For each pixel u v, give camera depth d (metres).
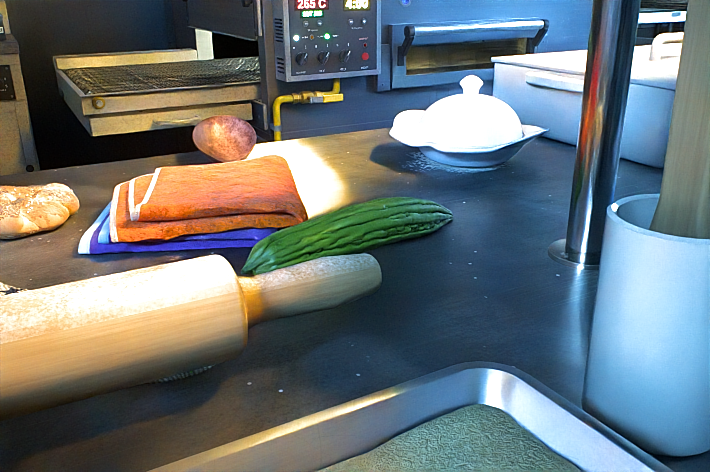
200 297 0.310
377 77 2.068
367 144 0.841
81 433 0.310
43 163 3.265
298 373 0.356
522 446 0.278
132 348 0.295
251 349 0.379
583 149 0.463
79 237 0.547
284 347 0.381
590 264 0.475
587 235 0.479
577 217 0.480
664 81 0.698
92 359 0.288
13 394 0.277
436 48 2.806
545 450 0.276
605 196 0.468
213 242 0.516
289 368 0.360
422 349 0.377
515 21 2.238
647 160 0.727
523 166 0.736
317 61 1.897
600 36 0.433
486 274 0.471
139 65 2.404
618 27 0.426
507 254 0.504
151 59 2.440
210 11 2.228
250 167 0.612
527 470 0.262
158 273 0.314
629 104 0.735
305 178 0.701
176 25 2.713
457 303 0.430
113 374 0.296
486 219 0.577
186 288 0.310
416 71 2.239
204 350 0.313
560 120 0.830
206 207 0.504
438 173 0.714
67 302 0.291
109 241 0.505
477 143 0.698
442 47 2.852
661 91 0.696
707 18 0.251
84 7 3.132
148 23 3.285
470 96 0.730
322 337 0.391
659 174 0.701
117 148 3.406
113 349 0.292
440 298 0.437
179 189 0.549
